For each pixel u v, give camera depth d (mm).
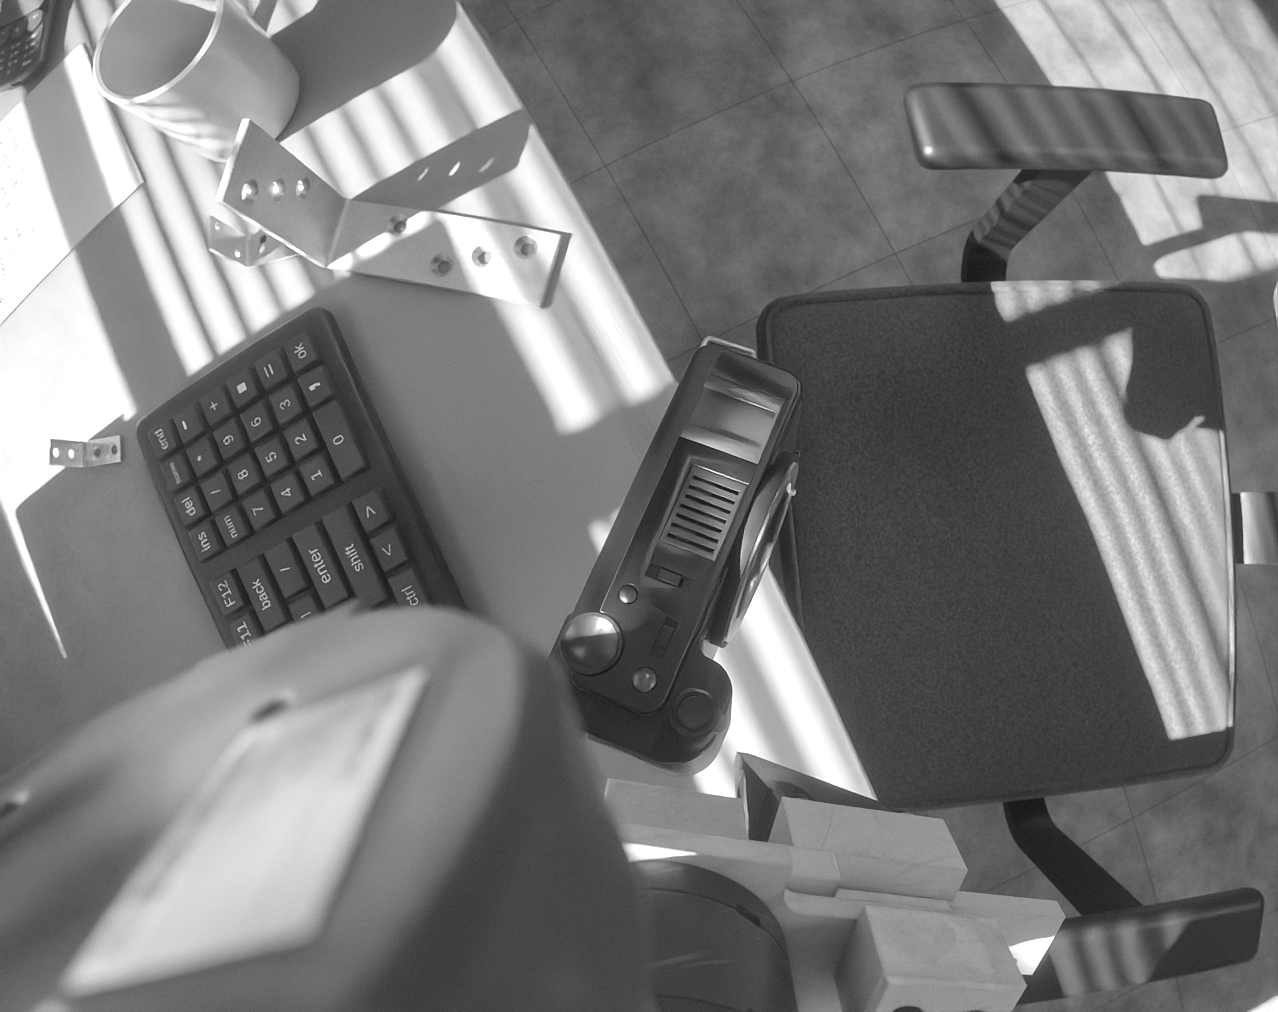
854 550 674
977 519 655
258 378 401
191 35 337
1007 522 650
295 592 416
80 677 465
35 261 412
